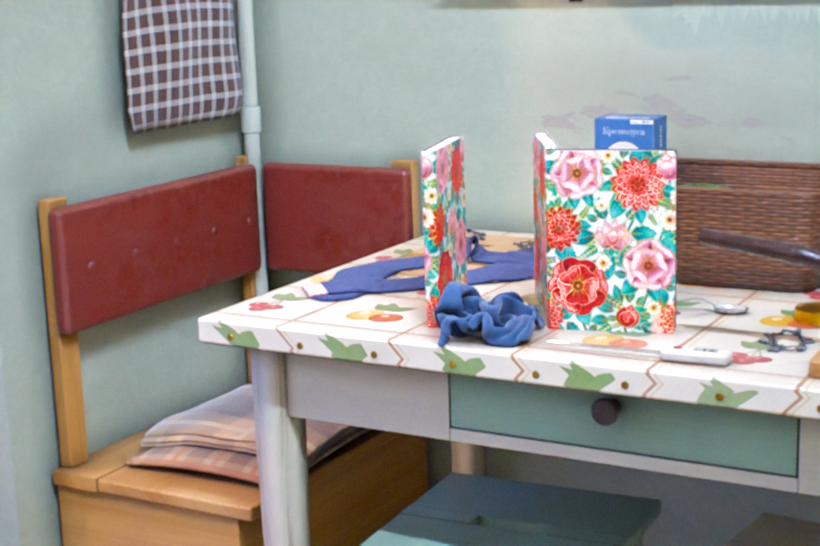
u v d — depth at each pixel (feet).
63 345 7.096
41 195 7.043
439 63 7.755
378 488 7.794
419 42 7.790
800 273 6.070
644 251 5.507
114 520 7.090
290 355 6.064
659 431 5.293
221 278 8.011
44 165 7.045
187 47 7.670
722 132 7.060
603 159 5.474
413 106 7.887
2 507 7.110
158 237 7.516
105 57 7.361
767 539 6.144
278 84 8.298
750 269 6.163
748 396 4.913
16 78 6.840
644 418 5.313
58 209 6.904
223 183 7.960
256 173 8.306
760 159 6.993
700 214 6.195
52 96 7.056
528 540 6.223
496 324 5.563
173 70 7.582
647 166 5.435
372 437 7.532
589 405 5.414
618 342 5.450
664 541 7.660
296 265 8.247
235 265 8.113
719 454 5.194
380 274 6.691
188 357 8.139
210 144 8.163
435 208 5.656
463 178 6.082
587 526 6.352
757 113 6.955
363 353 5.667
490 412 5.635
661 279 5.513
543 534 6.404
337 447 7.245
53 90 7.059
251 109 8.214
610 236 5.530
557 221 5.573
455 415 5.717
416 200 7.912
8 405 6.959
